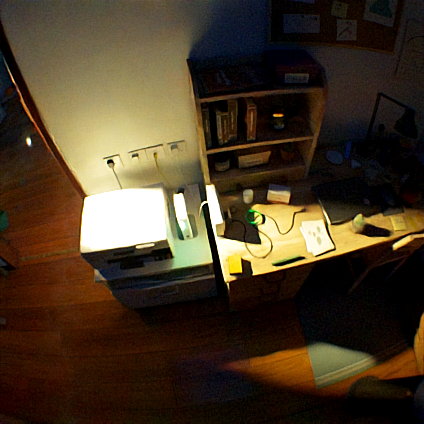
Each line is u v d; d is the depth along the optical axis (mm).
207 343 1655
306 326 1657
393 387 925
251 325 1700
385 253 1232
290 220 1230
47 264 2014
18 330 1693
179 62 941
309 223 1203
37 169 2654
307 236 1170
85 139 1150
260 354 1591
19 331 1688
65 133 1089
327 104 1220
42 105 928
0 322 1669
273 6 767
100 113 1057
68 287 1900
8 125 3373
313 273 1851
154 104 1087
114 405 1422
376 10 741
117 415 1381
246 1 747
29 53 707
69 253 2060
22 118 3393
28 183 2552
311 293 1775
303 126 1142
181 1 718
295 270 1257
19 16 552
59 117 1008
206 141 1067
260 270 1115
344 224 1198
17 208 2370
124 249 1181
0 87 3906
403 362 1399
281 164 1275
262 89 888
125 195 1309
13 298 1846
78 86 915
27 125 3234
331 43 915
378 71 1045
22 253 2082
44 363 1560
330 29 855
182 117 1176
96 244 1173
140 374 1551
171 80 1005
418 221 1167
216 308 1779
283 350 1591
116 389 1488
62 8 608
